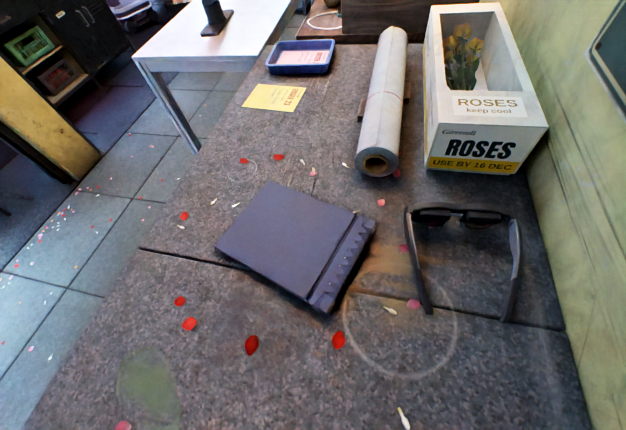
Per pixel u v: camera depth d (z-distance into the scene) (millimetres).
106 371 374
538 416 296
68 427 342
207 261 457
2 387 1135
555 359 322
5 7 1848
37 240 1570
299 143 592
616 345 276
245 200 518
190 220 506
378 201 477
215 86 2312
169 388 353
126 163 1870
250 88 742
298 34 985
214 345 376
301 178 533
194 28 1027
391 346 350
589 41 369
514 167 457
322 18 1039
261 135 623
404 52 637
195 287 429
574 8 410
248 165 572
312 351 358
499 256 400
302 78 740
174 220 511
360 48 795
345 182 514
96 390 362
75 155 1767
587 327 314
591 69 359
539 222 429
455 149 453
